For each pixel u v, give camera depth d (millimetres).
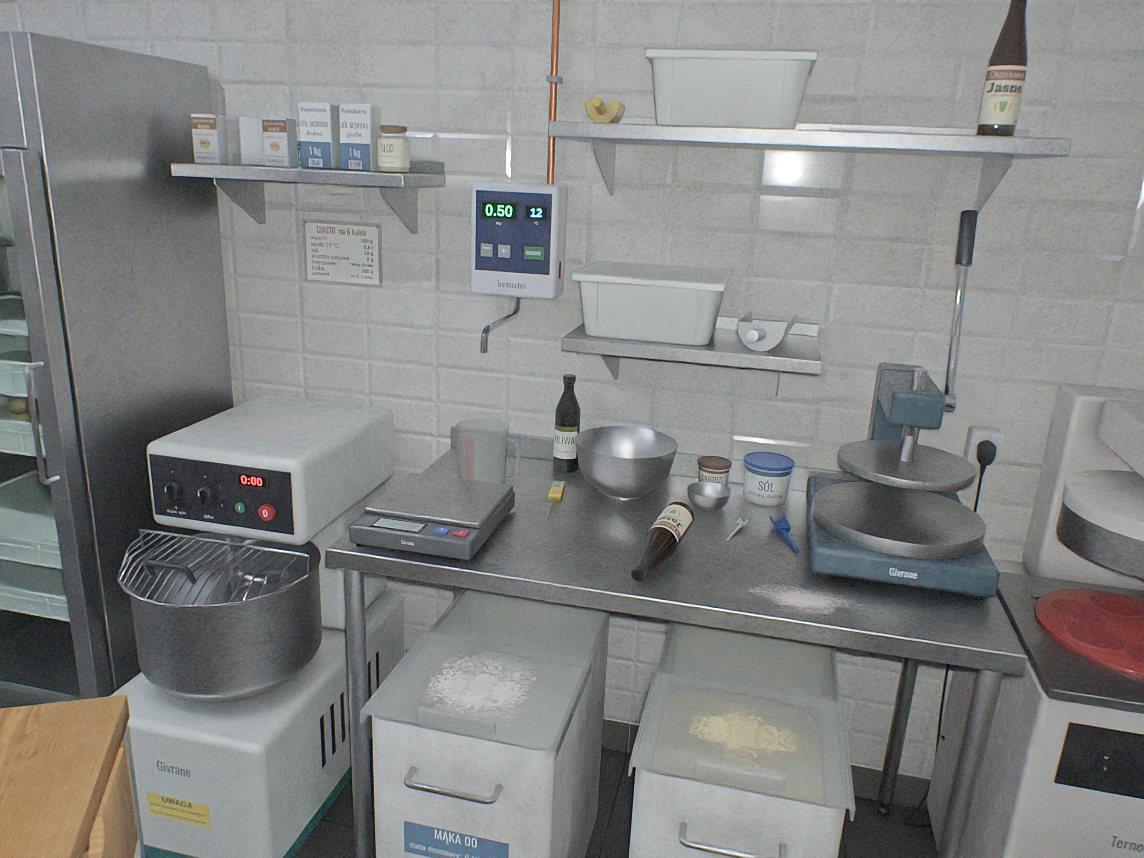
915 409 1673
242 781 1844
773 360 1799
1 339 2439
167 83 2063
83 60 1814
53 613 2234
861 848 2189
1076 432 1821
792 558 1767
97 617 2039
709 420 2178
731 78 1681
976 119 1851
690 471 2205
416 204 2191
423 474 1968
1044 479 1940
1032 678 1581
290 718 1923
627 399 2213
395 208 2076
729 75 1680
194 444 1952
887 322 2010
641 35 1962
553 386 2252
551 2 1988
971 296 1951
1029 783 1569
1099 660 1575
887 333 2017
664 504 2023
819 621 1520
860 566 1643
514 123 2085
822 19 1867
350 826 2184
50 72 1737
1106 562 1547
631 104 2009
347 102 2169
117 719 1013
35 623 2688
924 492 1889
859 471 1682
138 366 2074
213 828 1905
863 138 1623
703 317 1839
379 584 2430
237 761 1831
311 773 2045
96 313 1926
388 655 2422
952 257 1938
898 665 2241
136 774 1915
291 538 1928
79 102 1816
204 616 1805
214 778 1861
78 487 1937
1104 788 1535
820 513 1748
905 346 2015
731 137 1678
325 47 2143
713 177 2011
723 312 2093
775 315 2066
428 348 2306
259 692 1929
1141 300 1873
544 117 2065
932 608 1585
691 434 2199
